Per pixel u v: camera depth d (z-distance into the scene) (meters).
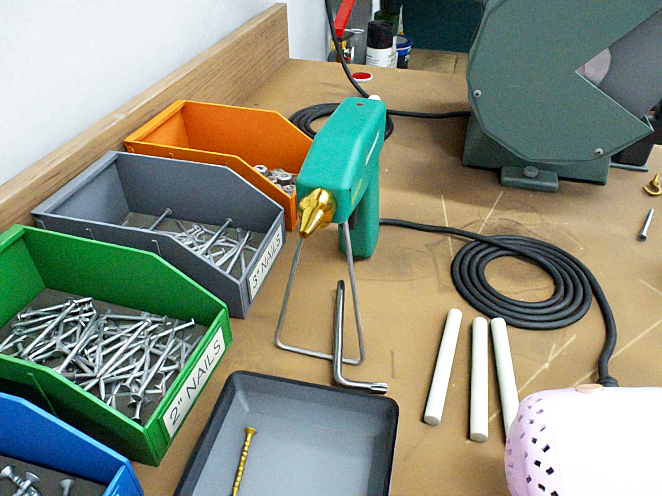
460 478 0.296
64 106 0.452
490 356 0.368
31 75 0.412
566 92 0.421
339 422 0.317
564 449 0.206
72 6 0.442
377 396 0.307
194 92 0.597
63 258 0.374
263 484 0.289
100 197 0.452
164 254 0.372
